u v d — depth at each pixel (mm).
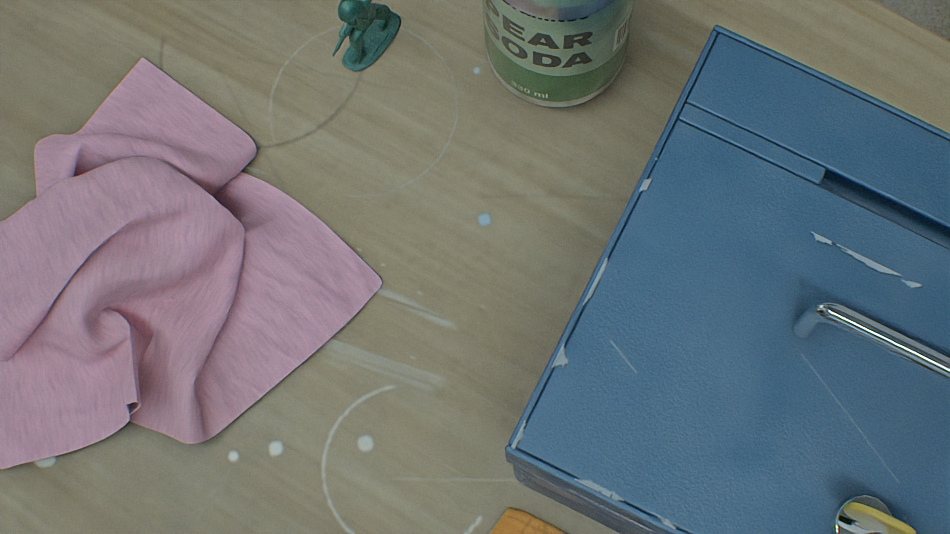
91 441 542
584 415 445
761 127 470
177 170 541
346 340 552
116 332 536
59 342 544
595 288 456
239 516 534
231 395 546
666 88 575
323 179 572
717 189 464
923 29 577
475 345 548
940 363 406
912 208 458
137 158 536
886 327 412
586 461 440
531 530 523
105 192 529
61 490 541
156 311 555
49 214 536
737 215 461
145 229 532
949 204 457
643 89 576
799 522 430
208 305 549
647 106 573
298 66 588
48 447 543
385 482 535
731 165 466
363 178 572
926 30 577
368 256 562
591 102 575
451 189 568
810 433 438
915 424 437
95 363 550
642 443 441
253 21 596
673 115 473
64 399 549
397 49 588
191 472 540
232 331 553
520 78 542
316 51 590
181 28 598
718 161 467
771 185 463
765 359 446
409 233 563
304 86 585
